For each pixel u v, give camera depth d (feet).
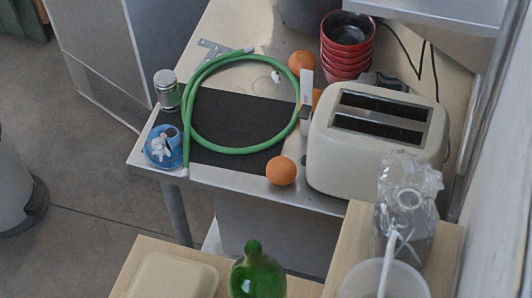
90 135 9.156
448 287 3.350
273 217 6.136
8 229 8.342
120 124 9.240
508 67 3.414
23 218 8.379
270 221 6.205
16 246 8.271
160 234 8.308
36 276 8.042
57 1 8.027
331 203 4.982
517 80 2.818
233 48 5.859
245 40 5.905
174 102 5.419
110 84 8.588
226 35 5.946
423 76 5.614
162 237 8.269
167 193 5.550
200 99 5.559
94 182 8.740
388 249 2.692
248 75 5.685
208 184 5.121
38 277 8.034
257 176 5.133
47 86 9.658
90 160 8.931
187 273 4.429
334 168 4.704
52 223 8.430
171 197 5.591
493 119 3.589
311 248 6.357
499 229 2.182
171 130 5.249
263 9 6.106
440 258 3.436
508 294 1.702
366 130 4.679
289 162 4.996
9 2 9.380
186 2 7.732
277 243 6.477
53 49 10.049
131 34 7.351
